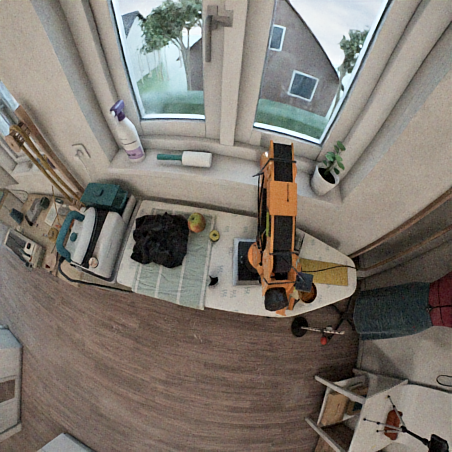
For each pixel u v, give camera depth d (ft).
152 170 1.915
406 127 0.735
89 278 2.719
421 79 0.405
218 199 2.436
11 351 2.361
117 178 2.284
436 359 1.170
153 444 2.723
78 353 3.658
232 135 1.742
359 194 1.684
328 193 1.905
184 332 4.338
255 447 2.870
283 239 1.249
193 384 3.771
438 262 1.842
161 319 4.431
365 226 2.222
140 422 3.048
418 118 0.594
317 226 2.566
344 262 2.190
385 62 0.566
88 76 1.013
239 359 4.110
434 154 0.715
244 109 1.523
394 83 0.627
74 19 0.419
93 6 0.417
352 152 1.497
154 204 2.416
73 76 0.840
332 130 1.458
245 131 1.771
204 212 2.394
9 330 3.083
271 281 1.280
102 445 2.272
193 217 2.148
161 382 3.717
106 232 1.911
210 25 0.707
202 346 4.217
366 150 1.375
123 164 1.955
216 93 1.403
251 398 3.644
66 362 3.410
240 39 0.830
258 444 2.922
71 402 2.774
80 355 3.646
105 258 1.873
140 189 2.490
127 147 1.717
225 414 3.421
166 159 1.885
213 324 4.465
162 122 1.779
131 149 1.753
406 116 0.671
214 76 1.239
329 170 1.605
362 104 1.045
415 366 1.634
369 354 3.478
